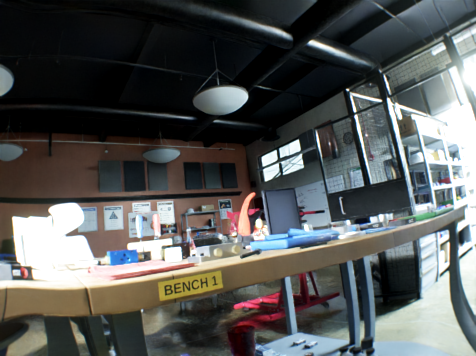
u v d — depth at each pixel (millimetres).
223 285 513
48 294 371
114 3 3181
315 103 8434
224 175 10682
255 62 5154
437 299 2358
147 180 9272
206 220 9937
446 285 2688
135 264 638
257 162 10897
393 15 4393
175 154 7492
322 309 3351
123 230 8548
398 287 3024
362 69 5458
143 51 4940
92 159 8603
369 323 1540
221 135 9567
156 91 6811
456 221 1176
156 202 9240
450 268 1147
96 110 5934
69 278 541
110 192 8631
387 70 3123
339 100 7843
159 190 9384
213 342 2721
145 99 7114
